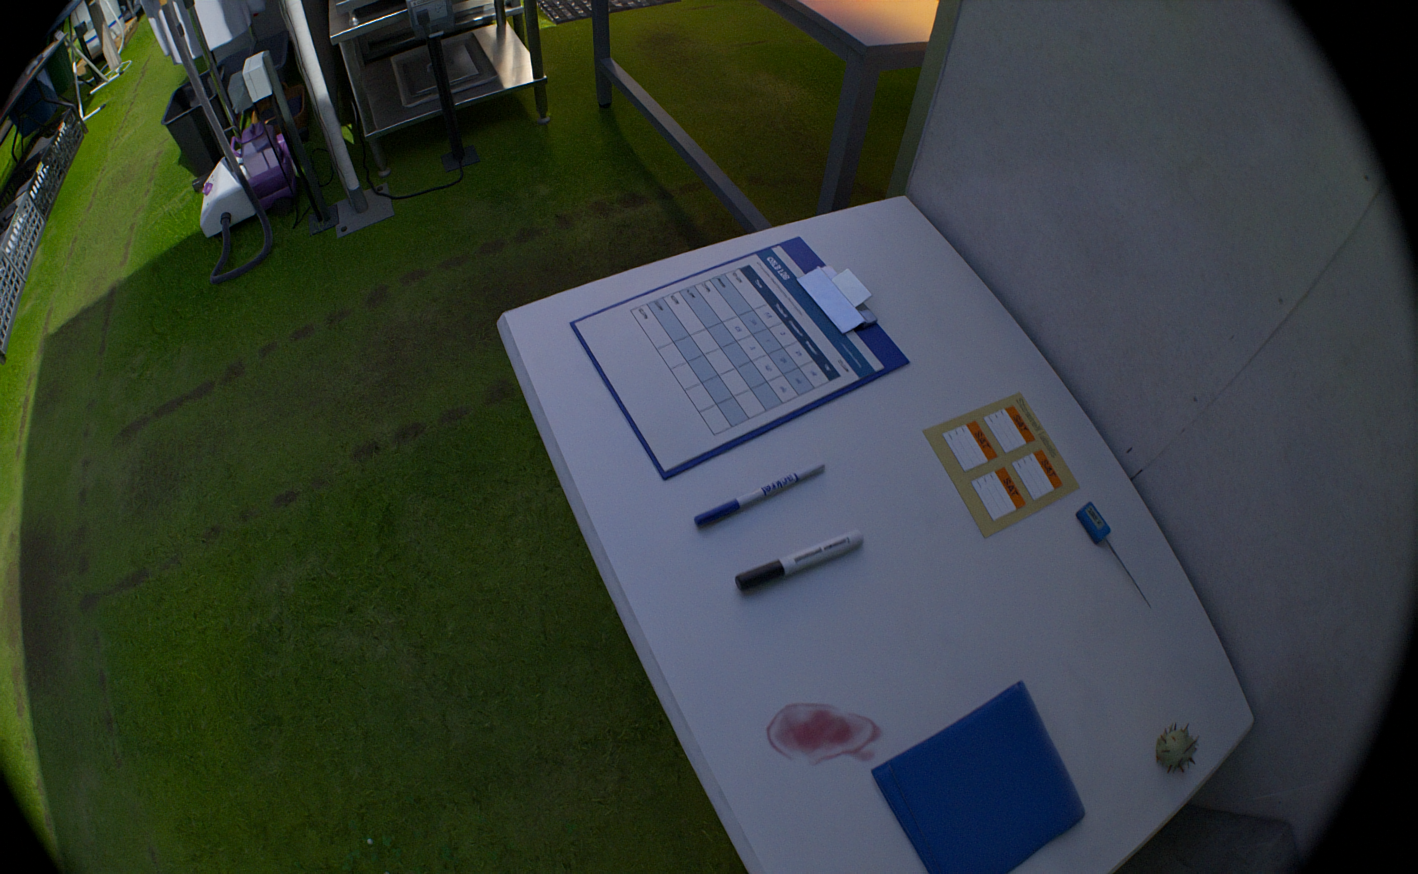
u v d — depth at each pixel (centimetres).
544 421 73.8
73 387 165.5
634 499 69.2
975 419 74.8
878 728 58.2
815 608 64.0
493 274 184.7
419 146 216.7
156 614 131.9
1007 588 64.9
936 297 83.8
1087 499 70.0
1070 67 57.0
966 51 70.4
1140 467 71.2
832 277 83.4
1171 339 60.5
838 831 53.4
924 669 61.0
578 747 124.3
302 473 153.2
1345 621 42.1
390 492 151.6
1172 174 51.4
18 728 107.1
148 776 110.8
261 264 189.1
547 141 215.9
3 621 122.4
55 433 155.8
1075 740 56.5
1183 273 55.5
